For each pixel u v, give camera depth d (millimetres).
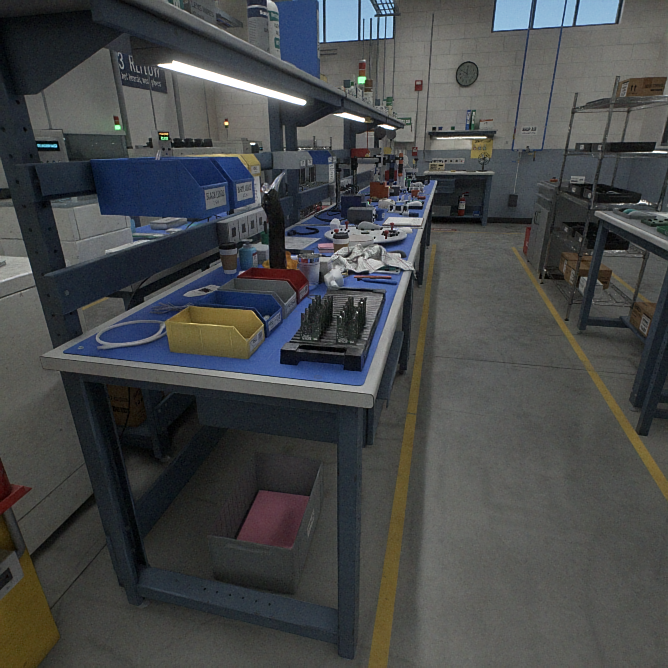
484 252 5802
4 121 902
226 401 1121
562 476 1888
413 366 2841
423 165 7874
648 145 3043
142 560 1370
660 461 1969
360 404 847
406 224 2541
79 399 1059
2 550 1065
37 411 1471
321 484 1700
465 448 2069
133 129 6226
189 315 1076
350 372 910
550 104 7088
